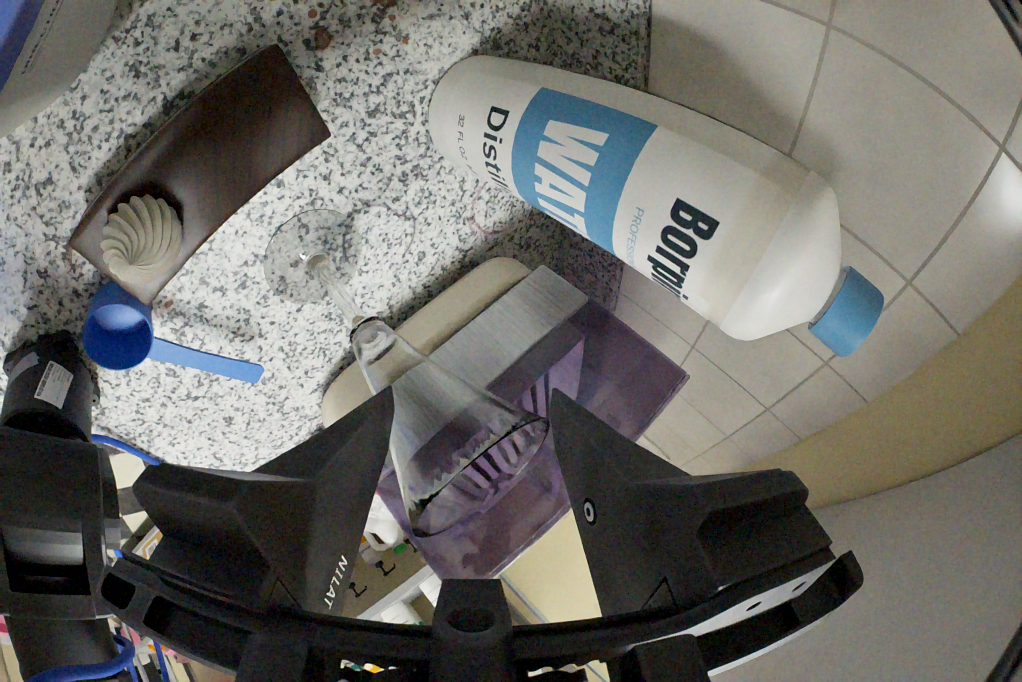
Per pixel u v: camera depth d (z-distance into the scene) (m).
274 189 0.170
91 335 0.115
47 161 0.065
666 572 0.055
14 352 0.081
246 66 0.093
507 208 0.314
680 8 0.135
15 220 0.061
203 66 0.101
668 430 0.527
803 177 0.091
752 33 0.115
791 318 0.110
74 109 0.064
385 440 0.112
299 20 0.116
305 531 0.064
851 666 0.095
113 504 0.085
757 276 0.103
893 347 0.148
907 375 0.143
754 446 0.357
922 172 0.081
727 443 0.405
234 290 0.188
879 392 0.172
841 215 0.143
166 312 0.160
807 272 0.094
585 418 0.102
